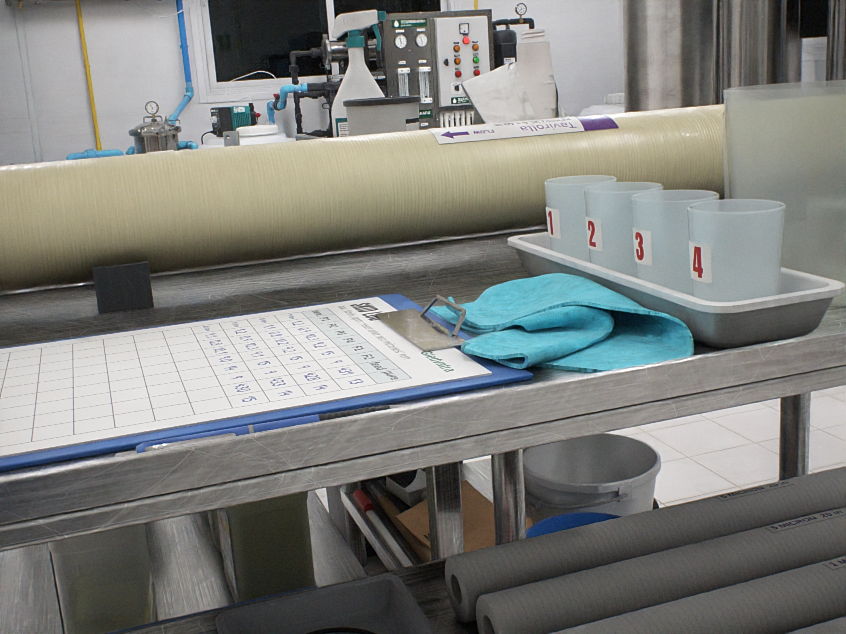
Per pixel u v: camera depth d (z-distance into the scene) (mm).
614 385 464
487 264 827
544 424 457
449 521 1115
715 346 547
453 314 656
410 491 1855
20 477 383
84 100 5297
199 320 683
